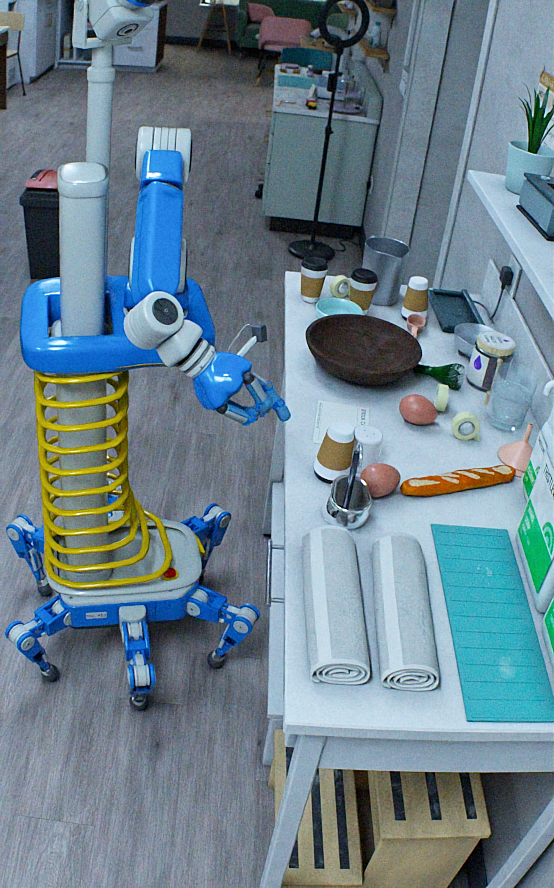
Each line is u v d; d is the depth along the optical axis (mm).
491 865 1625
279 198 4662
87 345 1595
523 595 1277
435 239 3945
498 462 1575
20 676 2095
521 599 1269
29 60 7446
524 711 1086
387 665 1100
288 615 1202
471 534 1387
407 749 1126
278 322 3862
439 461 1556
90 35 8573
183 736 2013
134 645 1928
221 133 6491
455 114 3572
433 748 1125
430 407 1617
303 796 1196
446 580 1289
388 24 4297
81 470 1764
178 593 2042
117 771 1902
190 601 2067
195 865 1720
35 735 1952
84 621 2013
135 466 2880
